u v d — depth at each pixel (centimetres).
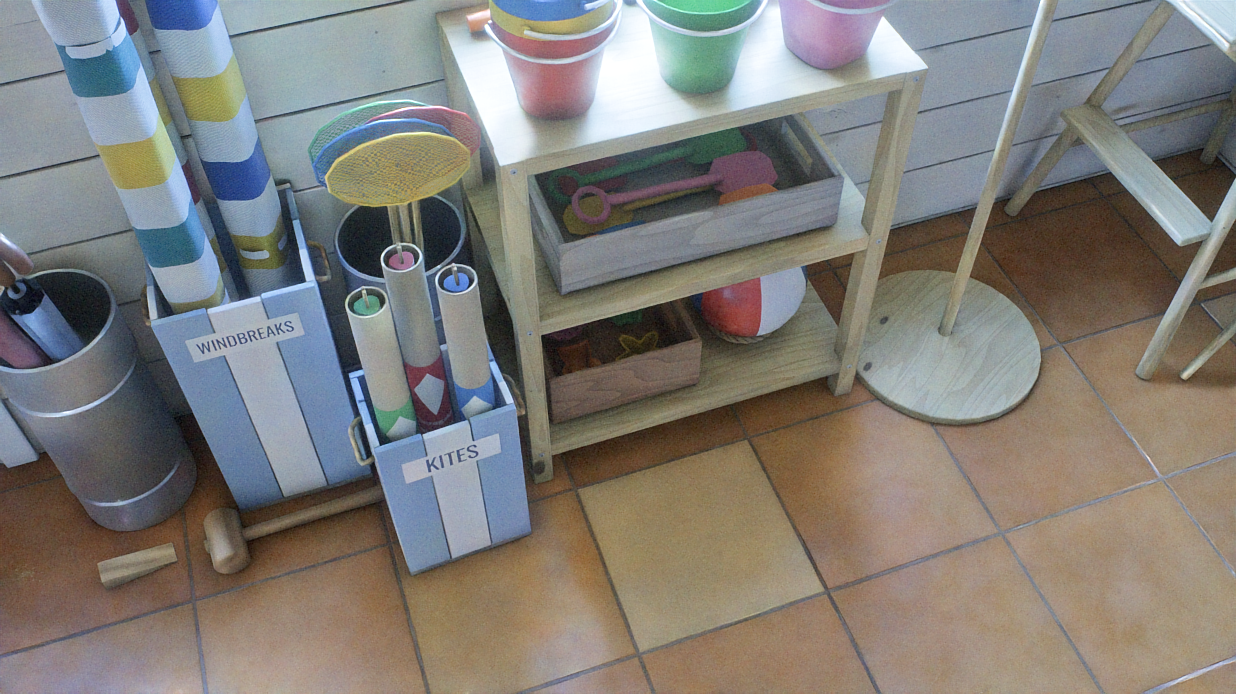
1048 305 231.1
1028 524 198.7
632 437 210.8
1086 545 195.8
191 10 143.1
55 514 200.5
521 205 153.7
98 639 185.3
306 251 171.5
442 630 186.4
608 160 192.5
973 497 202.2
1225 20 163.6
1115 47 226.2
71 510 201.0
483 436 172.0
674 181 185.5
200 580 192.2
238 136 159.2
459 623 187.2
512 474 182.3
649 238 172.1
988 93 223.6
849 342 204.6
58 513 200.6
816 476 205.2
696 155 192.0
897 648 184.1
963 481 204.3
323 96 173.8
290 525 196.1
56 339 159.3
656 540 197.0
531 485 204.2
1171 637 184.8
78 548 196.1
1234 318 228.7
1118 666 181.7
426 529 184.1
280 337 172.2
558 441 198.0
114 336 171.6
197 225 159.6
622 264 174.3
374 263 195.6
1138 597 189.5
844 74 159.4
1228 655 182.7
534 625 186.9
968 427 211.9
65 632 186.1
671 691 179.6
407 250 157.3
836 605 189.1
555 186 190.2
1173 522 198.6
